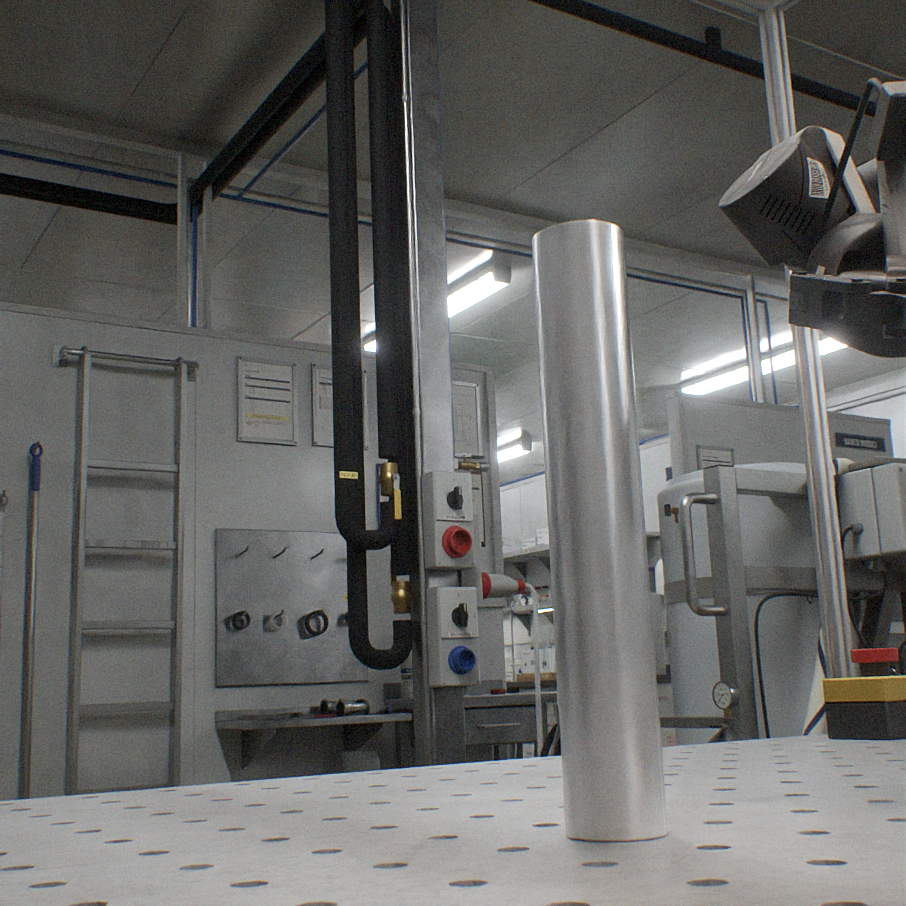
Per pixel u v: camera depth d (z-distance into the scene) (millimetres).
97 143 4425
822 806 519
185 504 4095
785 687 2590
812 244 650
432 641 2896
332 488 4415
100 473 3956
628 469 464
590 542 454
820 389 1194
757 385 5927
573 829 442
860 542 2585
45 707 3717
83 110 4174
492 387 4882
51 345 3952
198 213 4681
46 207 4977
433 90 3280
